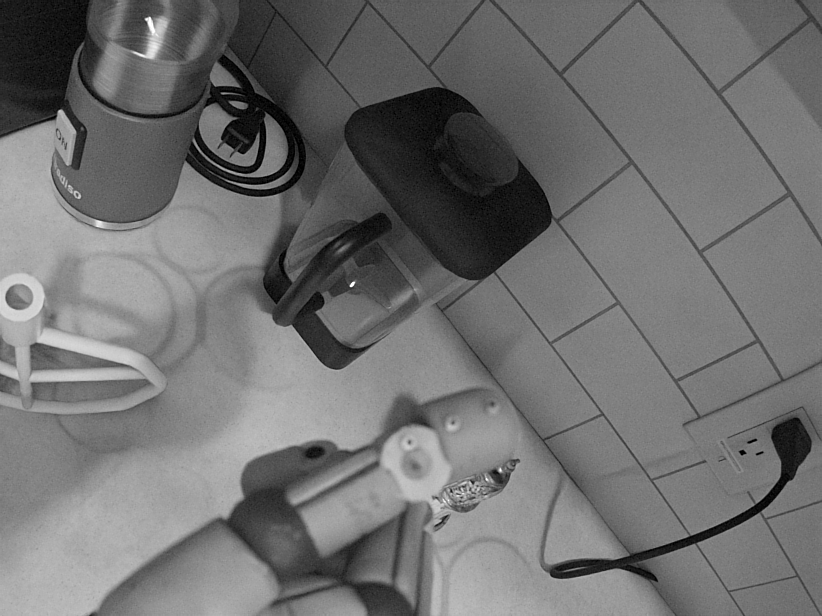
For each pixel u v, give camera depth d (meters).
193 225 0.445
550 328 0.478
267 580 0.094
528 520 0.491
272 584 0.094
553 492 0.520
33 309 0.208
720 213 0.351
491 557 0.455
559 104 0.386
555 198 0.422
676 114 0.340
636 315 0.424
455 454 0.111
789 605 0.440
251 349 0.427
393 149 0.324
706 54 0.310
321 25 0.472
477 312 0.518
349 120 0.324
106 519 0.322
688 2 0.301
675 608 0.530
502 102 0.411
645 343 0.430
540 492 0.512
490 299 0.502
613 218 0.401
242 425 0.398
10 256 0.354
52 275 0.367
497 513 0.478
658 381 0.437
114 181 0.353
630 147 0.370
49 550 0.295
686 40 0.314
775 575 0.438
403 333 0.509
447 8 0.399
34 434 0.319
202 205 0.457
